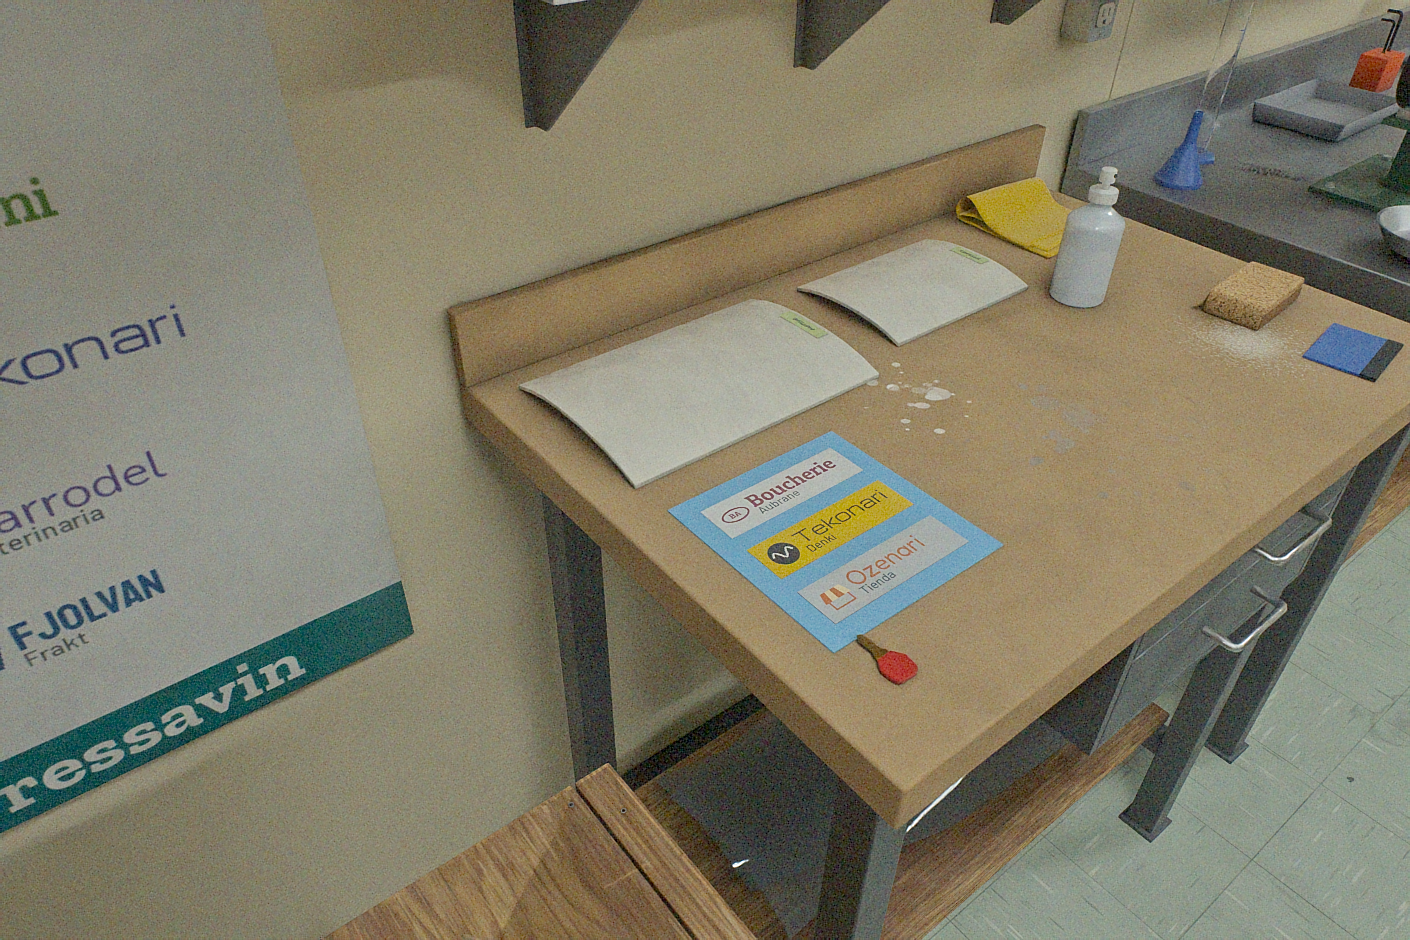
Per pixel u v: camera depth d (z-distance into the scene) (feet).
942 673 2.282
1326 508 3.683
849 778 2.189
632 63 3.098
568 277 3.255
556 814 2.311
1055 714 3.329
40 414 2.498
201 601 3.054
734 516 2.704
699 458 2.909
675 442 2.916
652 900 2.149
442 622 3.783
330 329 2.881
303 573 3.242
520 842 2.254
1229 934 4.847
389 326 3.020
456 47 2.727
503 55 2.822
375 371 3.067
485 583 3.824
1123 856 5.170
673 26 3.125
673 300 3.582
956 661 2.311
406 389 3.169
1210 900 4.985
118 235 2.416
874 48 3.717
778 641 2.353
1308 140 5.183
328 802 3.878
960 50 4.022
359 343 2.985
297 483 3.063
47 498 2.609
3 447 2.480
